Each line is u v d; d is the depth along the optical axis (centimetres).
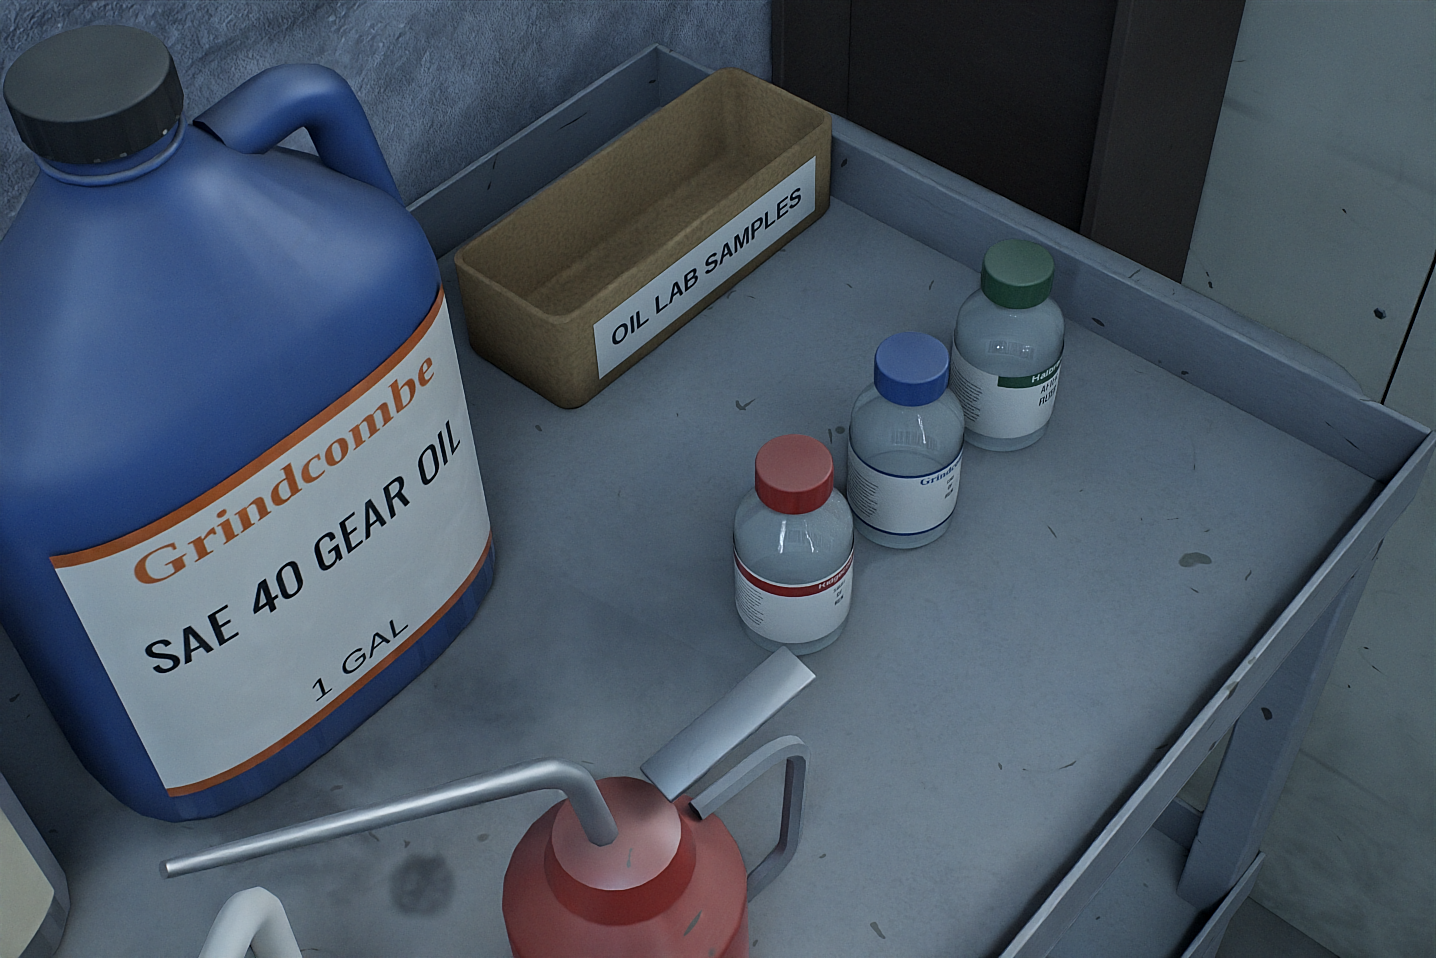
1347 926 150.7
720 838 56.4
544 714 70.9
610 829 52.3
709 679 71.8
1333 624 81.0
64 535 54.5
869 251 89.2
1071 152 105.1
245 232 55.4
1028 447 79.9
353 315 58.5
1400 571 121.6
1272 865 152.9
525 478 79.5
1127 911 103.5
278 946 53.5
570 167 94.4
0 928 60.0
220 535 58.1
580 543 76.8
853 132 97.1
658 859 52.7
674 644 73.0
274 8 77.0
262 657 63.1
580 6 92.8
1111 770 68.4
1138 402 81.6
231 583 59.8
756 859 66.2
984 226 85.5
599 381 82.0
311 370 57.7
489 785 46.8
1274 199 109.9
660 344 84.9
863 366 83.7
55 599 56.6
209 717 63.2
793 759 58.2
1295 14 101.0
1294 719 87.0
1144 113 95.5
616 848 52.6
